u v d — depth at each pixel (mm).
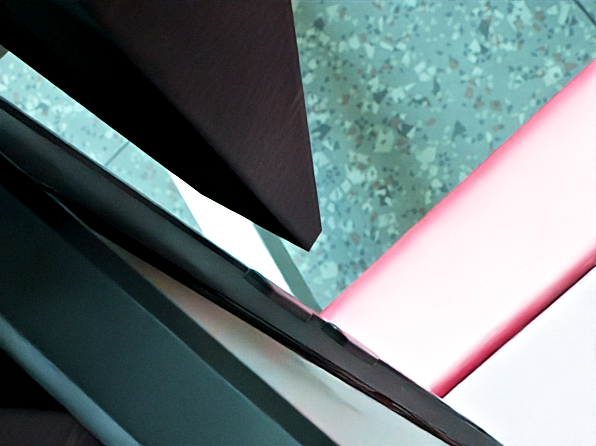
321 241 1230
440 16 1188
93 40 66
